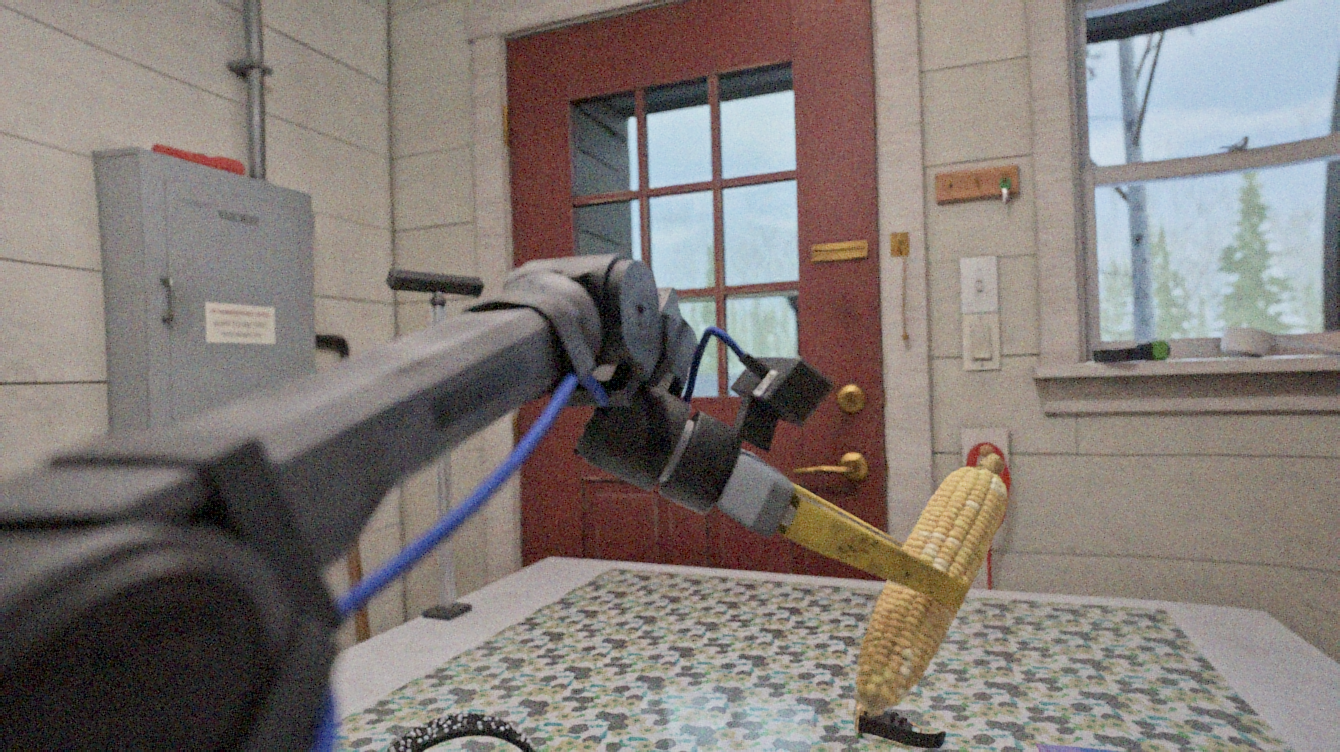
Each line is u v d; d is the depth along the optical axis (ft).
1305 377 4.135
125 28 4.404
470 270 6.138
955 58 4.802
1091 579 4.554
